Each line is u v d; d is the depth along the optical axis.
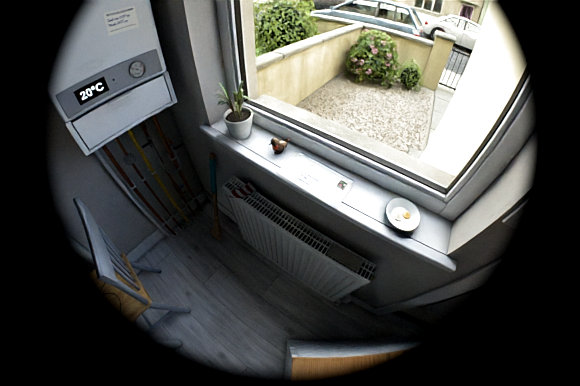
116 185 0.918
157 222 1.255
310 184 0.625
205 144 0.994
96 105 0.511
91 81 0.467
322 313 1.015
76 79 0.428
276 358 0.808
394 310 0.795
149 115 0.691
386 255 0.602
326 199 0.587
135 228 1.104
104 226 0.903
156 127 0.959
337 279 0.696
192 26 0.587
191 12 0.560
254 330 0.929
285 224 0.757
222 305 1.028
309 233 0.705
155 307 0.723
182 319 0.926
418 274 0.556
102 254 0.488
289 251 0.815
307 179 0.640
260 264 1.251
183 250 1.277
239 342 0.867
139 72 0.590
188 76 0.736
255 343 0.870
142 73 0.601
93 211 0.827
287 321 0.979
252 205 0.816
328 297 0.946
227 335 0.892
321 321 0.977
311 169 0.671
